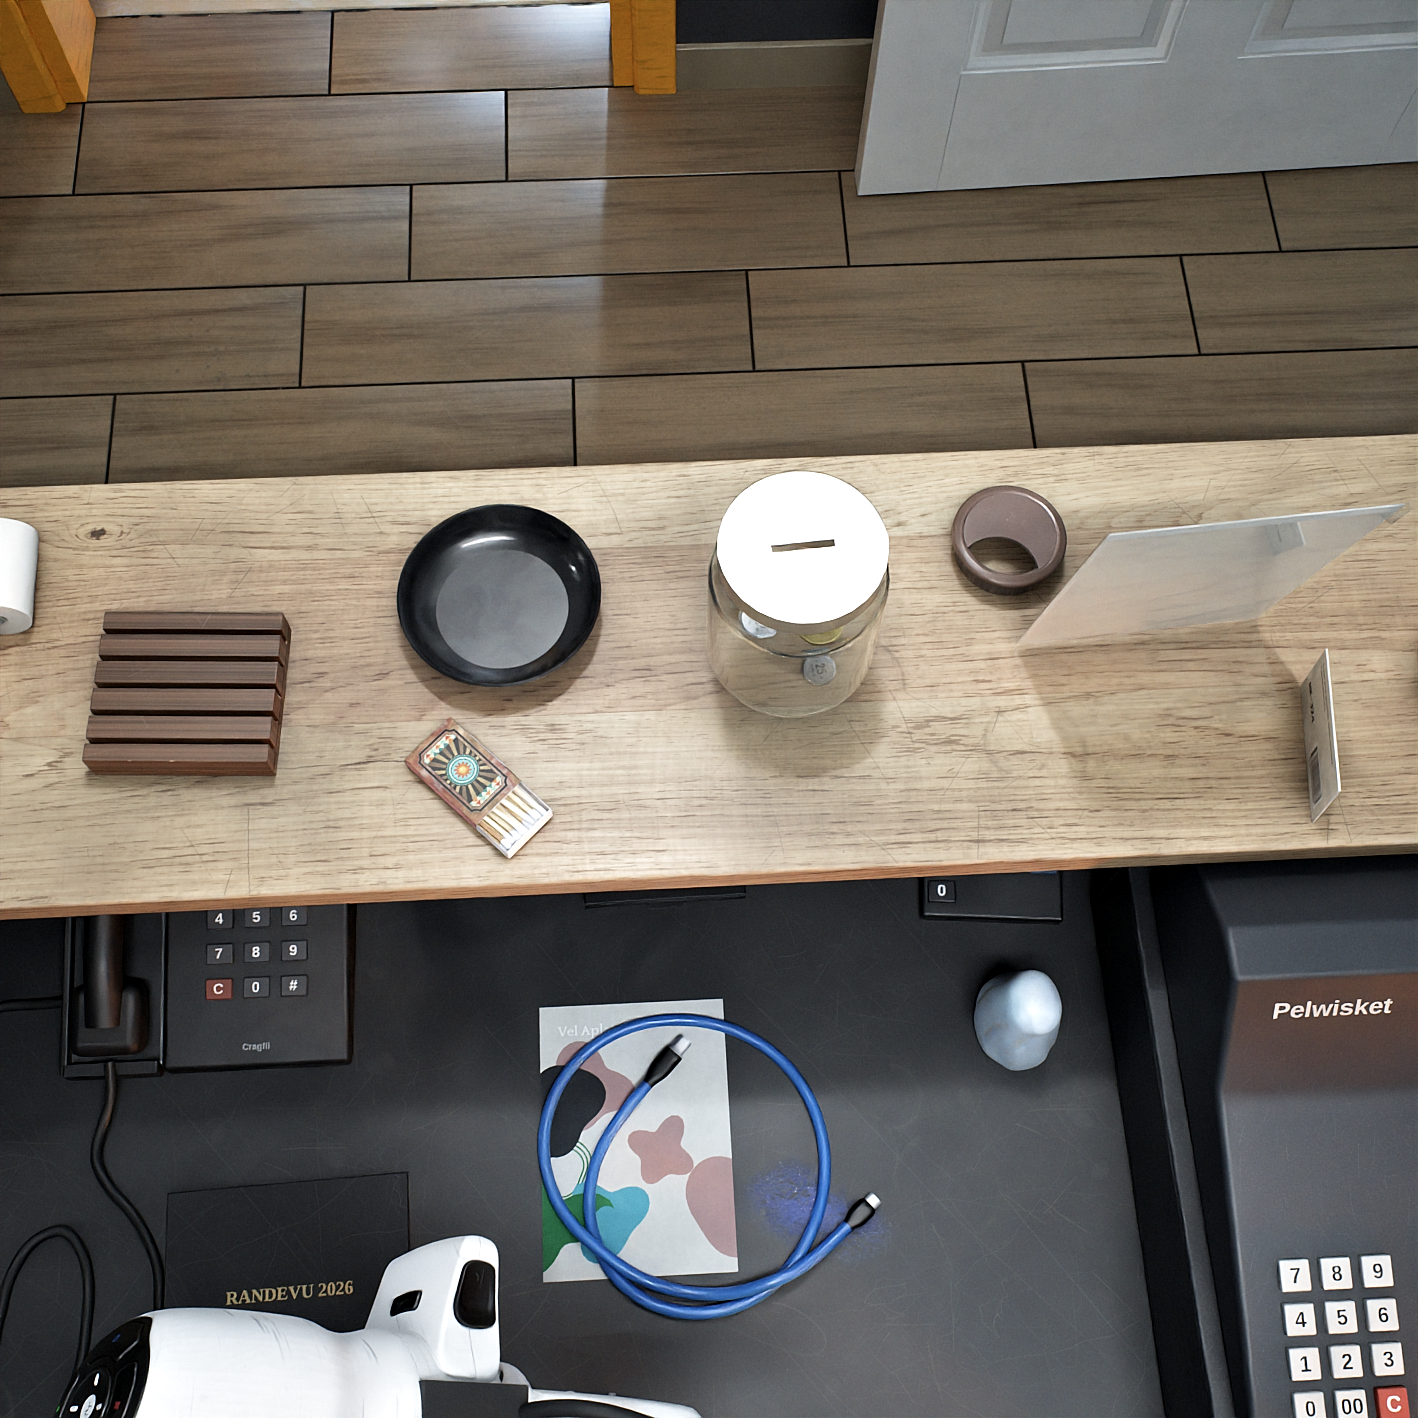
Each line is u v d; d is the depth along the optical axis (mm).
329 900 963
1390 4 2134
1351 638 1022
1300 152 2380
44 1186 1115
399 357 2272
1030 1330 1090
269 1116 1135
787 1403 1070
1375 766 990
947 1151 1133
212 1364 667
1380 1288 961
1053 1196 1123
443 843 962
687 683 1004
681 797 975
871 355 2285
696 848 963
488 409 2243
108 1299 1088
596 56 2483
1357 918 960
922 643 1016
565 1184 1120
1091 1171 1130
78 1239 1097
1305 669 1013
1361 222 2386
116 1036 1113
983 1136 1137
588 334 2292
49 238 2340
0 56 2324
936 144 2297
